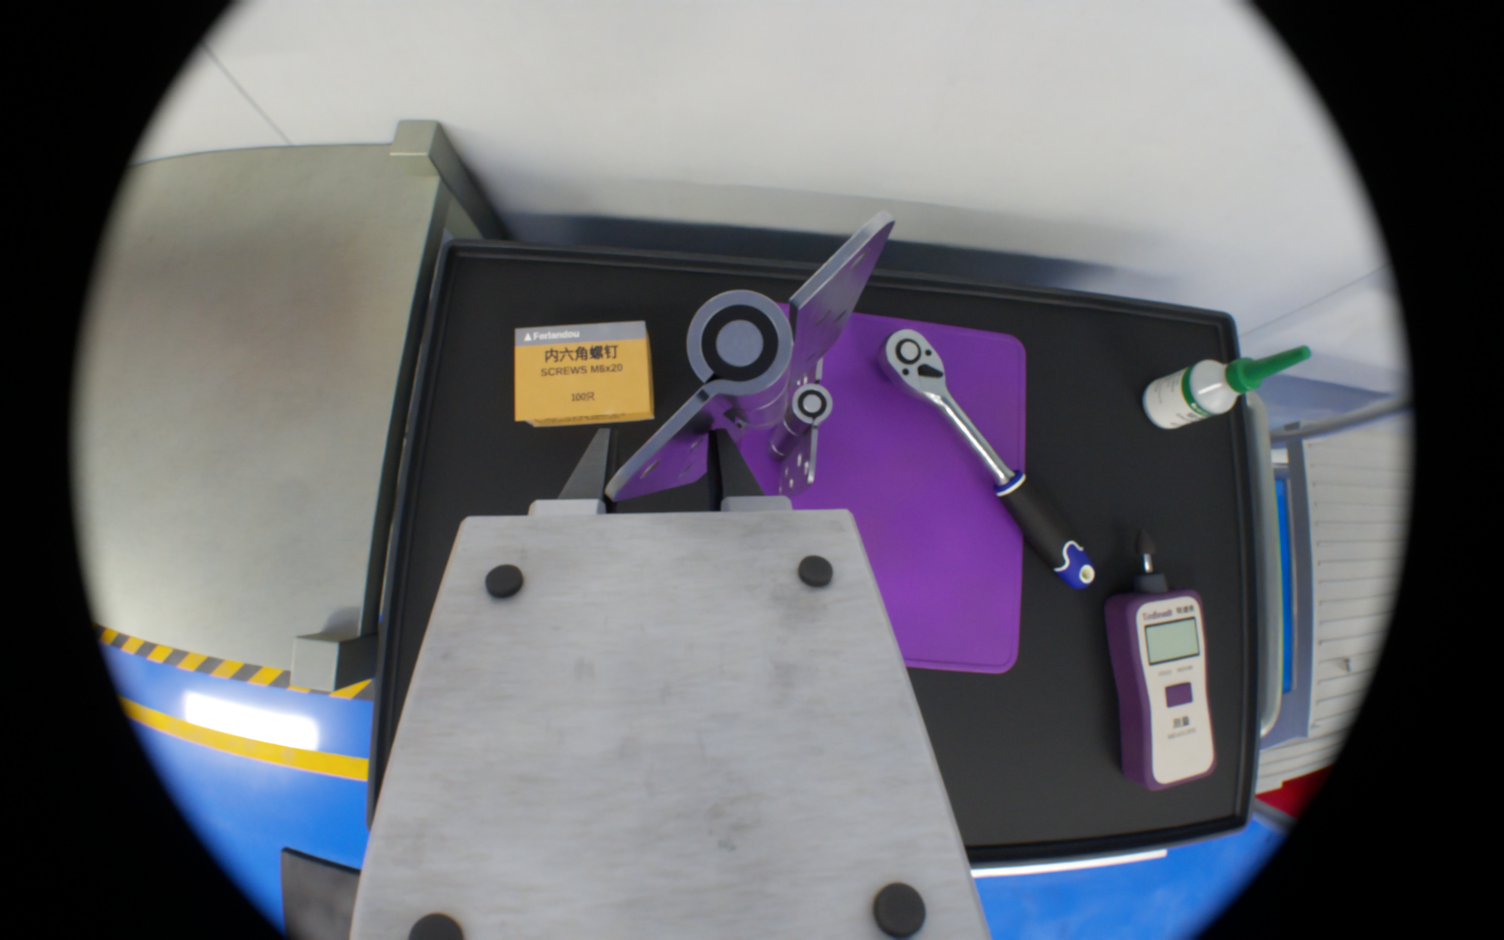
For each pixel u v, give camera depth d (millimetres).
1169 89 371
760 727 81
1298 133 377
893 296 490
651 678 85
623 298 476
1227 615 454
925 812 73
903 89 407
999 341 487
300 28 350
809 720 82
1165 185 475
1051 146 449
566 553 102
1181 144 423
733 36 371
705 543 107
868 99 420
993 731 427
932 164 487
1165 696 405
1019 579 449
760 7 347
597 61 396
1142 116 401
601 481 140
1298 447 691
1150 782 393
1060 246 594
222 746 1188
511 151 498
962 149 465
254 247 455
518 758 74
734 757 77
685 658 88
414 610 419
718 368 123
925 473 461
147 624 390
